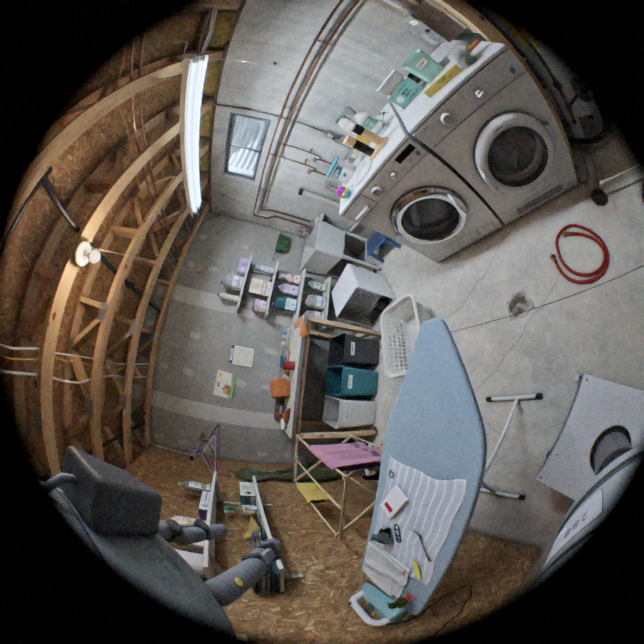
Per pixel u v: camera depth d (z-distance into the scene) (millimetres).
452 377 456
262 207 2185
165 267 1738
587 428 248
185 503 706
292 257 2655
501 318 1029
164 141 683
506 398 845
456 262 1453
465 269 1361
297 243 2744
